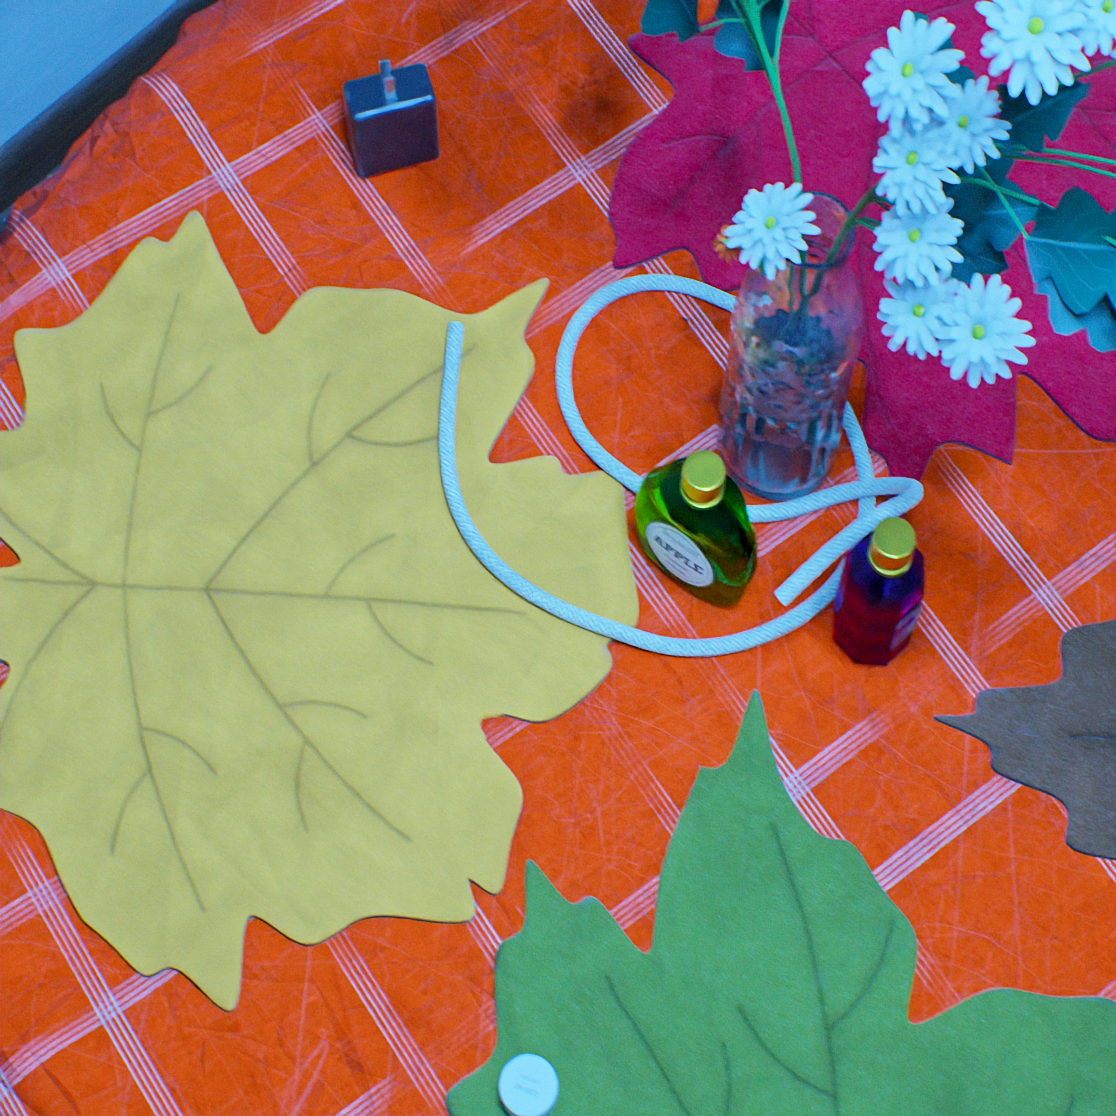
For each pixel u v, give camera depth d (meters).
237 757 1.420
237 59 1.617
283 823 1.404
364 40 1.634
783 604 1.473
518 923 1.388
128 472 1.494
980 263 1.275
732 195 1.587
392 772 1.419
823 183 1.592
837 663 1.457
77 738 1.422
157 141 1.585
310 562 1.472
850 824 1.416
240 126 1.599
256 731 1.427
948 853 1.411
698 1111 1.343
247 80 1.611
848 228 1.298
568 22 1.644
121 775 1.414
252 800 1.410
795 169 1.314
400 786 1.416
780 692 1.449
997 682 1.456
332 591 1.465
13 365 1.515
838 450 1.517
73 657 1.442
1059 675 1.458
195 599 1.461
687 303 1.557
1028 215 1.259
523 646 1.454
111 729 1.426
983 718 1.442
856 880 1.399
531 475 1.500
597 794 1.420
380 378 1.525
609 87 1.624
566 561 1.477
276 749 1.423
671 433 1.518
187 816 1.405
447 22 1.642
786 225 1.257
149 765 1.417
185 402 1.515
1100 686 1.452
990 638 1.467
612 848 1.407
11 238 1.571
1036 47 1.054
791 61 1.631
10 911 1.375
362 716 1.432
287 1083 1.347
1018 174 1.599
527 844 1.407
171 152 1.583
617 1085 1.347
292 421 1.511
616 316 1.552
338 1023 1.361
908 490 1.428
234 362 1.527
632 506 1.497
